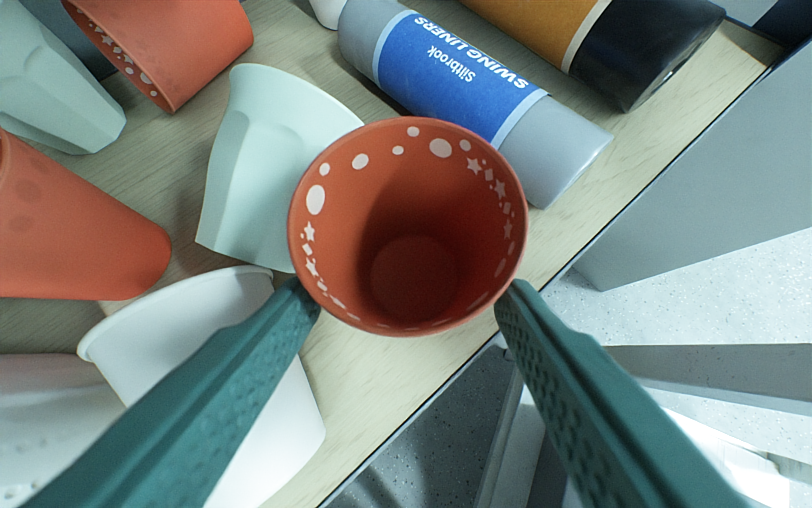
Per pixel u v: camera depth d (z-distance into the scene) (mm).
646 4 169
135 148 235
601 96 223
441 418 633
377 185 137
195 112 244
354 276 150
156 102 247
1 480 106
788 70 264
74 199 139
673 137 206
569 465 55
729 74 222
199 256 198
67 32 246
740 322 660
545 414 64
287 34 271
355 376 166
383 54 194
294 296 92
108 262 157
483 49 248
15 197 116
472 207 131
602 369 59
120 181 224
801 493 552
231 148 138
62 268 139
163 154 231
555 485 401
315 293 87
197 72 222
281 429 117
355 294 135
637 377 241
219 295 122
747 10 260
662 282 701
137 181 223
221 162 141
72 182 142
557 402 59
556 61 216
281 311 83
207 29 215
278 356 78
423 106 191
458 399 643
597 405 51
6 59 169
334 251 129
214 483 54
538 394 69
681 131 208
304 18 277
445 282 178
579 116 158
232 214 138
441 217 160
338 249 134
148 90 246
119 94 257
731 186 355
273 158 137
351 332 174
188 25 206
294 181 140
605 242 584
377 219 160
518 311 83
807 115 272
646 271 549
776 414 597
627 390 54
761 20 230
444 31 185
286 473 113
